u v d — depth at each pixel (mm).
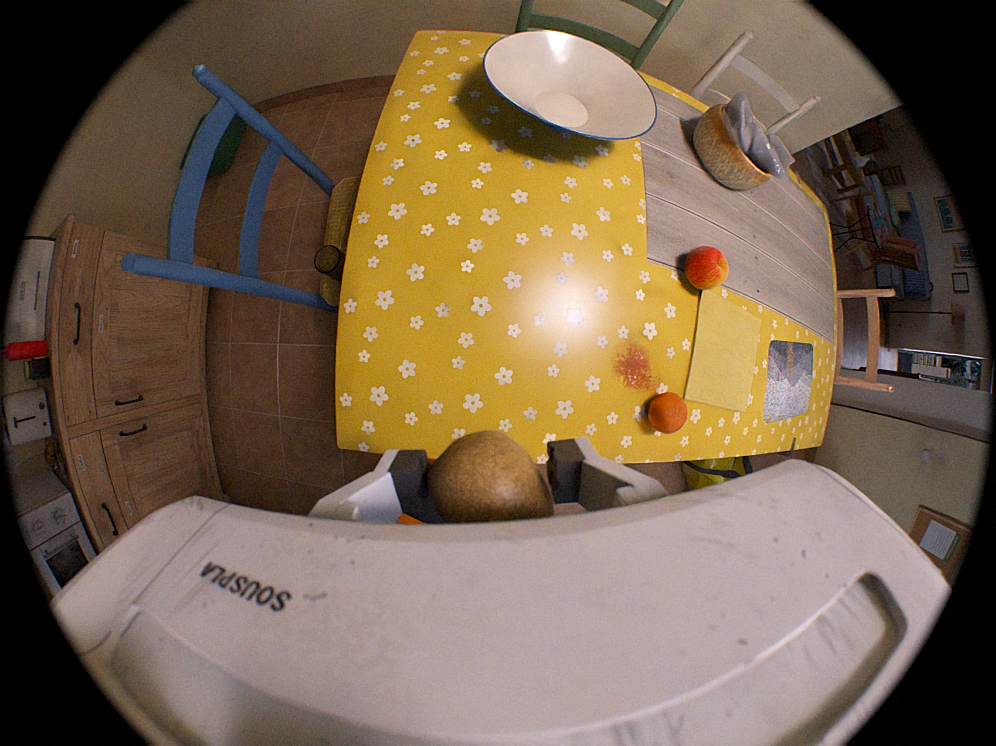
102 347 338
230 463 1046
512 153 321
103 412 353
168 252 194
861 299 1426
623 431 400
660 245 362
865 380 446
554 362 373
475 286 348
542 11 428
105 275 295
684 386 402
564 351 372
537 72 266
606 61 236
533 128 316
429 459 994
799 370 439
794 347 427
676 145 335
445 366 359
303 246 951
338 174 913
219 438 1020
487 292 351
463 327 354
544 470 1208
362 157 912
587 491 82
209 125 169
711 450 430
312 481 1108
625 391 391
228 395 1000
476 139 312
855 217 940
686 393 399
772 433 452
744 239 376
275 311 979
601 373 383
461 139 310
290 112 790
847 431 1133
